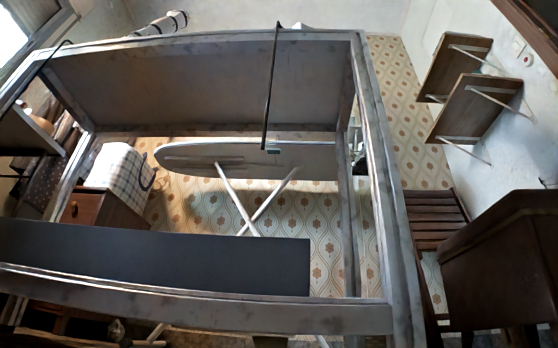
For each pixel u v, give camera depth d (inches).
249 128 38.16
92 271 17.00
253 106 35.93
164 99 35.33
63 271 16.97
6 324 24.16
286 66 30.37
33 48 55.46
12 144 42.87
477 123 49.09
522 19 37.85
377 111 20.14
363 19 95.17
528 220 21.15
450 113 47.53
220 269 17.01
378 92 21.24
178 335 47.03
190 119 38.53
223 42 26.40
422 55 80.33
